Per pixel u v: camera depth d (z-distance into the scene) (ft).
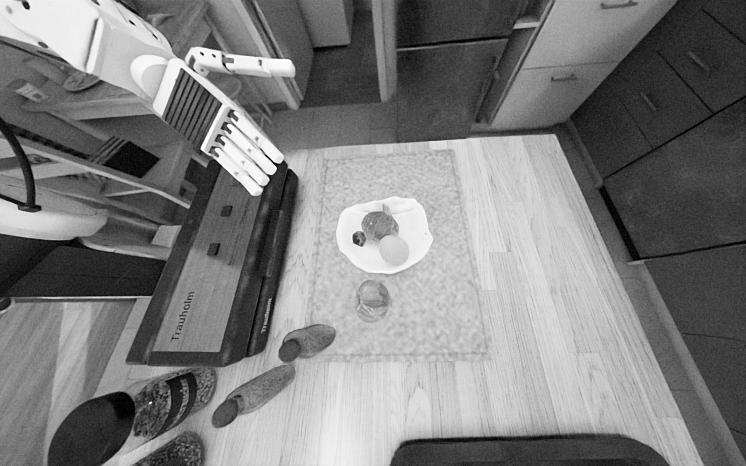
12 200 0.742
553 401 0.790
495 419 0.783
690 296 2.875
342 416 0.822
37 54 0.760
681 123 2.912
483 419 0.785
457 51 3.149
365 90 6.220
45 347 3.955
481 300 0.937
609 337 0.856
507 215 1.104
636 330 0.858
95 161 3.091
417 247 0.954
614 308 0.896
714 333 2.666
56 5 0.549
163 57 0.712
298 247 1.125
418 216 0.983
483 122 4.828
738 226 2.432
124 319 4.049
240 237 0.895
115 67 0.645
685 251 2.944
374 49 7.036
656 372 0.800
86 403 0.606
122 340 3.895
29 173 0.669
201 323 0.765
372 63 6.728
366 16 7.954
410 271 1.013
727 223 2.513
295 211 1.218
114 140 3.248
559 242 1.026
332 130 5.659
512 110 4.398
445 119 4.344
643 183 3.353
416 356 0.871
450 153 1.280
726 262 2.550
